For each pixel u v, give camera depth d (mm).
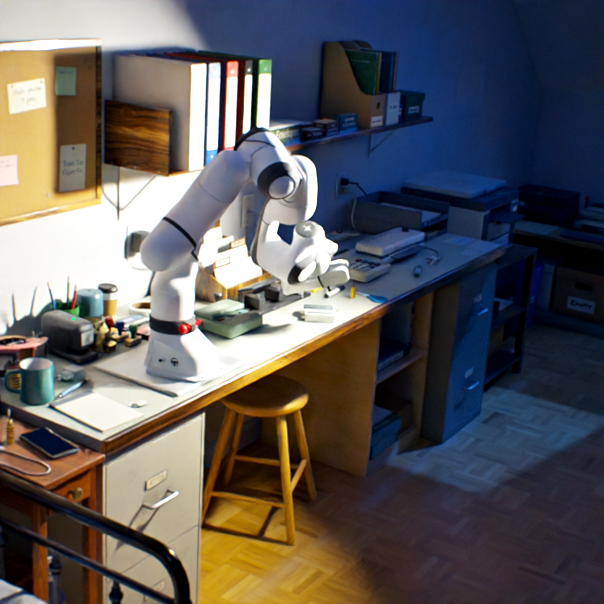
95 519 2048
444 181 4626
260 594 3134
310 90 3937
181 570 1959
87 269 3117
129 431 2428
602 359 5228
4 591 2121
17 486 2158
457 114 5096
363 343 3743
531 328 5616
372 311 3358
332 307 3281
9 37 2680
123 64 2987
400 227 4139
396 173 4683
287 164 2563
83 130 2958
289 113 3850
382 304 3428
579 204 6015
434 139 4938
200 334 2761
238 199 3695
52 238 2967
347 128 3792
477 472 3977
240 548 3370
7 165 2748
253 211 3740
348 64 3878
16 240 2853
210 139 3008
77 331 2763
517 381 4881
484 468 4013
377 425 3940
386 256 3857
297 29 3776
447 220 4370
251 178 2640
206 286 3329
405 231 4070
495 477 3947
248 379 2816
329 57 3917
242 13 3482
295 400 3386
